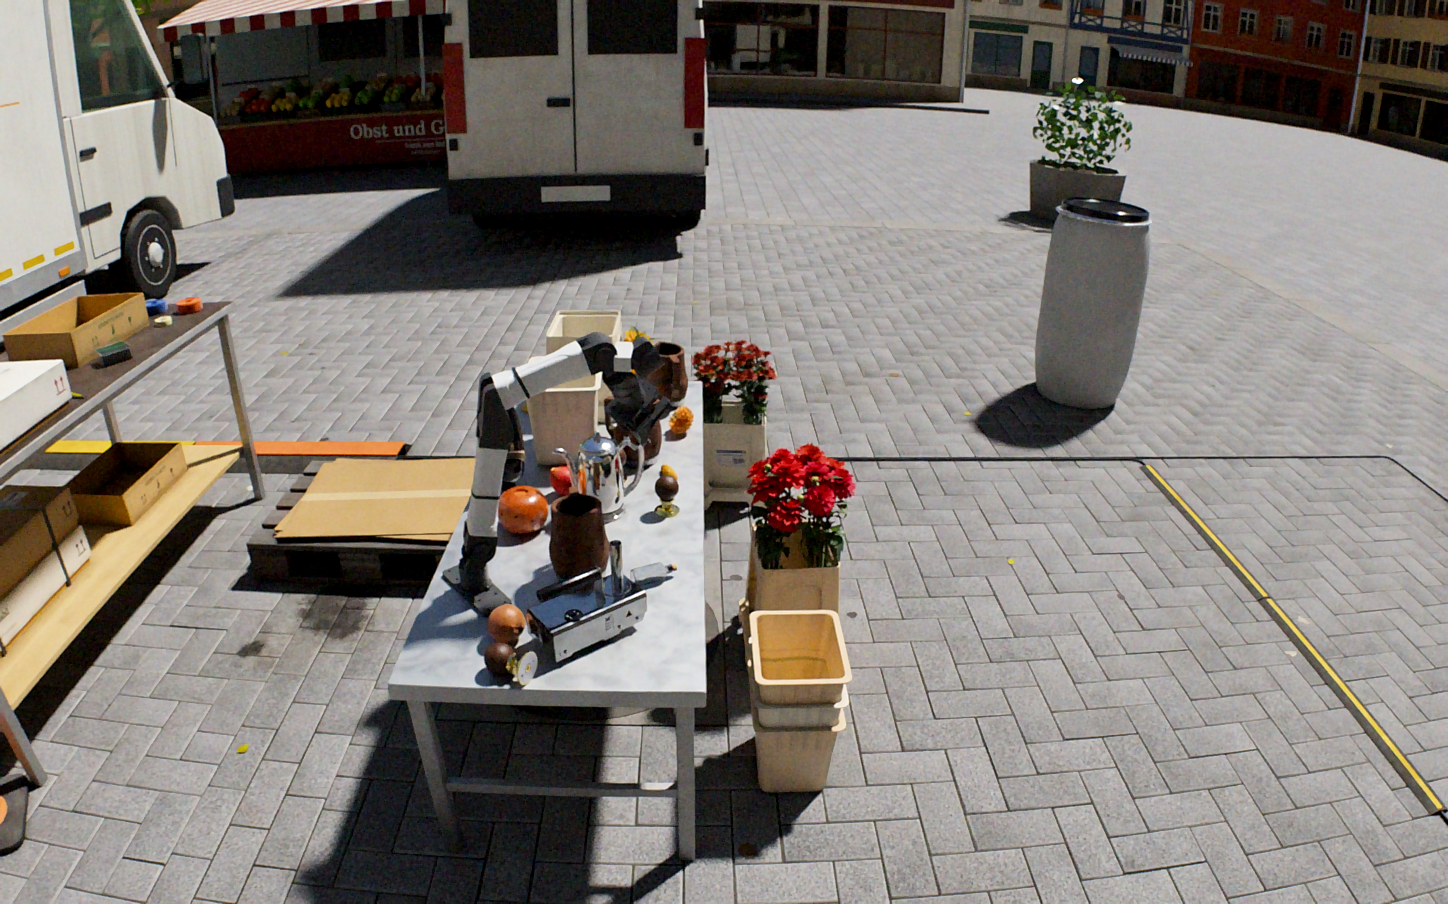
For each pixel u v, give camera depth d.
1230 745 2.067
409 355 4.596
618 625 1.670
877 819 1.911
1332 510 3.206
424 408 3.958
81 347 2.280
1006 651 2.460
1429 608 2.565
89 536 2.451
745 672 2.378
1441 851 1.656
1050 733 2.149
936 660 2.428
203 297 5.696
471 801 1.922
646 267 6.293
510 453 2.139
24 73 3.866
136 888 1.574
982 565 2.872
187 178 5.878
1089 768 2.031
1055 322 4.007
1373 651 2.377
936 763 2.066
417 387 4.187
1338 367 4.845
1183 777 1.978
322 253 6.801
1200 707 2.210
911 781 2.015
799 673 2.086
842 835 1.866
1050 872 1.748
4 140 3.784
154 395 4.069
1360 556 2.885
